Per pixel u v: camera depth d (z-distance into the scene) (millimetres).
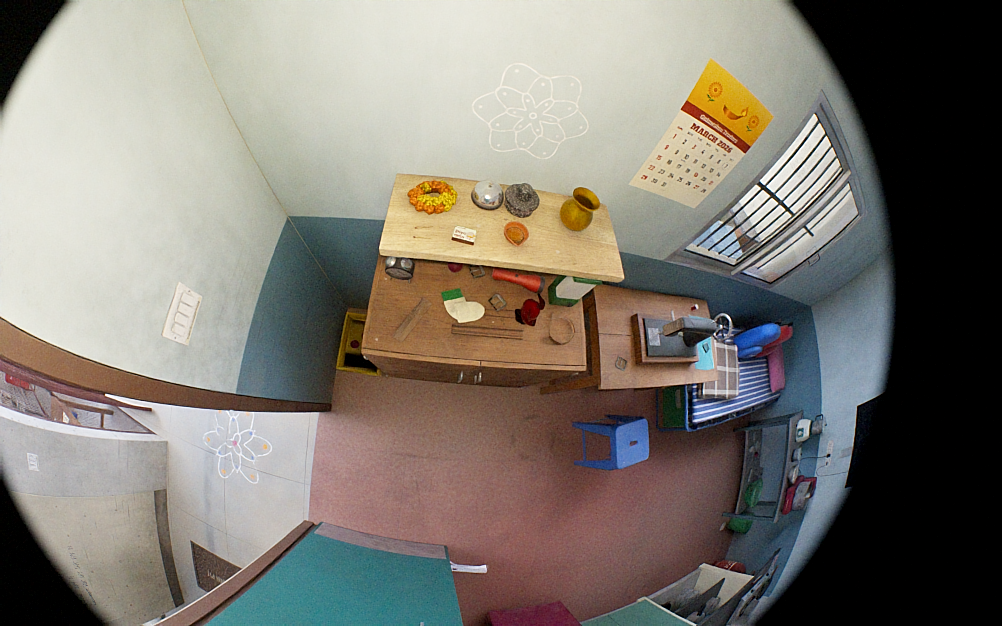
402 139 621
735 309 1207
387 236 647
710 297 1123
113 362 284
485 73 438
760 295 968
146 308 378
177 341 465
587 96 433
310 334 1273
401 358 919
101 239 250
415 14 333
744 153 363
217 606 313
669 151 481
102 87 141
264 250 827
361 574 833
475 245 642
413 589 773
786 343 1161
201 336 557
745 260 791
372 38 380
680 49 246
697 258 893
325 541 1067
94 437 692
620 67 346
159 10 152
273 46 370
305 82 466
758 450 1120
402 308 981
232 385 685
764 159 333
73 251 190
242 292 730
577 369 906
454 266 999
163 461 1278
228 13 266
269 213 822
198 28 270
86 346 222
